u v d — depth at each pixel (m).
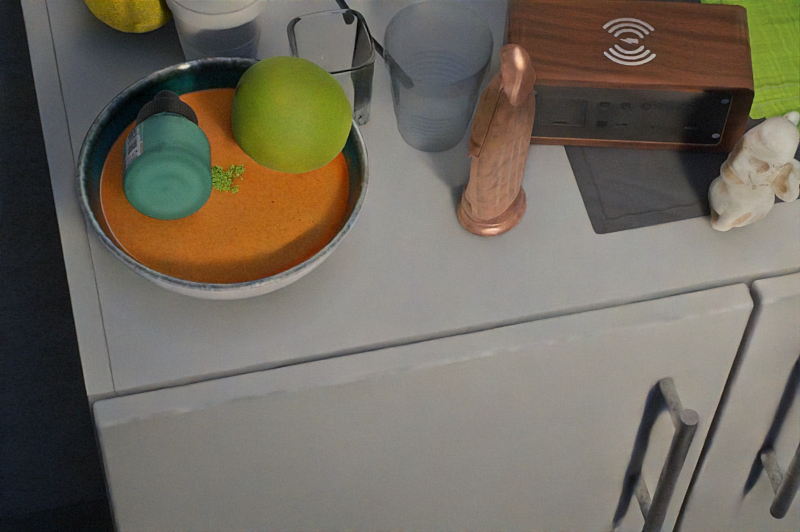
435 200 1.142
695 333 1.122
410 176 1.151
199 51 1.153
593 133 1.157
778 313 1.126
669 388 1.156
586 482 1.260
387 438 1.140
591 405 1.168
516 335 1.091
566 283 1.111
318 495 1.182
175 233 1.069
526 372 1.112
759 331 1.139
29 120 1.401
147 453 1.085
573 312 1.107
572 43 1.130
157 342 1.077
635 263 1.121
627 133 1.156
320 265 1.111
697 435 1.240
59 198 1.132
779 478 1.268
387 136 1.168
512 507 1.265
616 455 1.236
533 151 1.166
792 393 1.221
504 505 1.259
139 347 1.074
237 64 1.121
